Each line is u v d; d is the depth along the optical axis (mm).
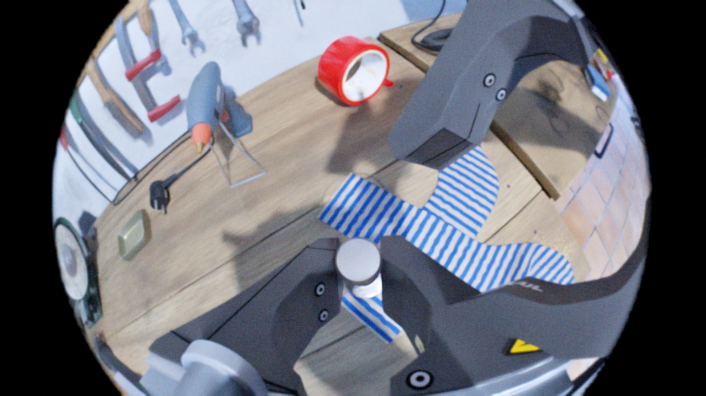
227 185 361
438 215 300
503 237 279
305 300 82
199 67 368
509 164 318
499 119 352
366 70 390
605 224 1013
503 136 355
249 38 381
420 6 486
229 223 334
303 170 353
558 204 1136
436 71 70
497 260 267
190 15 273
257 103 429
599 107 346
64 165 230
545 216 280
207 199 356
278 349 59
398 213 307
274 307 66
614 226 986
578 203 1111
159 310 289
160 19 237
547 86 377
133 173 430
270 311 64
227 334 54
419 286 72
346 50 311
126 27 186
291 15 385
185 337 50
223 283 299
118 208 388
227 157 385
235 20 335
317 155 361
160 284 307
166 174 395
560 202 1138
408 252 94
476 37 58
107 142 327
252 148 384
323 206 327
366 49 311
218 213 343
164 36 271
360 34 496
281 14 373
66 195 276
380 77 377
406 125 80
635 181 1037
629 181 1060
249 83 462
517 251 263
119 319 284
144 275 316
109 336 267
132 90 302
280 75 456
